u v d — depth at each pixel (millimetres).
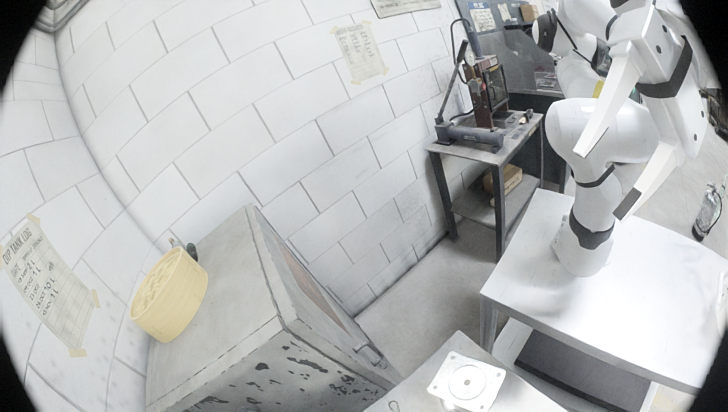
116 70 446
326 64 932
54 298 152
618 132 198
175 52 579
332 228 1239
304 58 870
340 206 1220
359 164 1197
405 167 1360
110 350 263
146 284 429
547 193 614
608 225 296
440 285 1496
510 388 283
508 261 526
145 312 339
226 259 565
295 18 773
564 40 309
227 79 745
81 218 360
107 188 563
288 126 951
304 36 828
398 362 1204
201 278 497
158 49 529
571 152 278
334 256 1306
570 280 398
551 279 429
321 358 389
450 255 1645
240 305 401
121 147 581
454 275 1506
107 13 268
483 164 1785
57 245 221
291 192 1059
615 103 78
